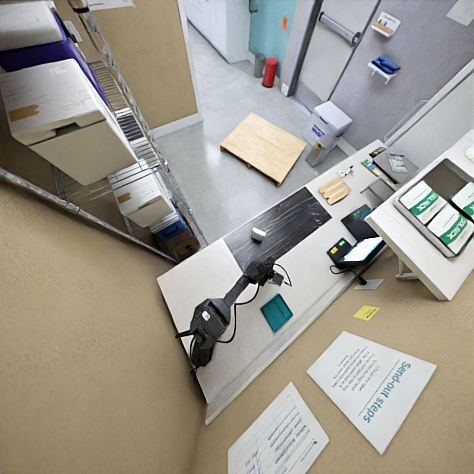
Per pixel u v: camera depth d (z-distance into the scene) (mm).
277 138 2496
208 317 456
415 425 267
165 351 681
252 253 980
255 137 2468
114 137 491
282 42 2705
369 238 923
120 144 516
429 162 1297
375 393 341
